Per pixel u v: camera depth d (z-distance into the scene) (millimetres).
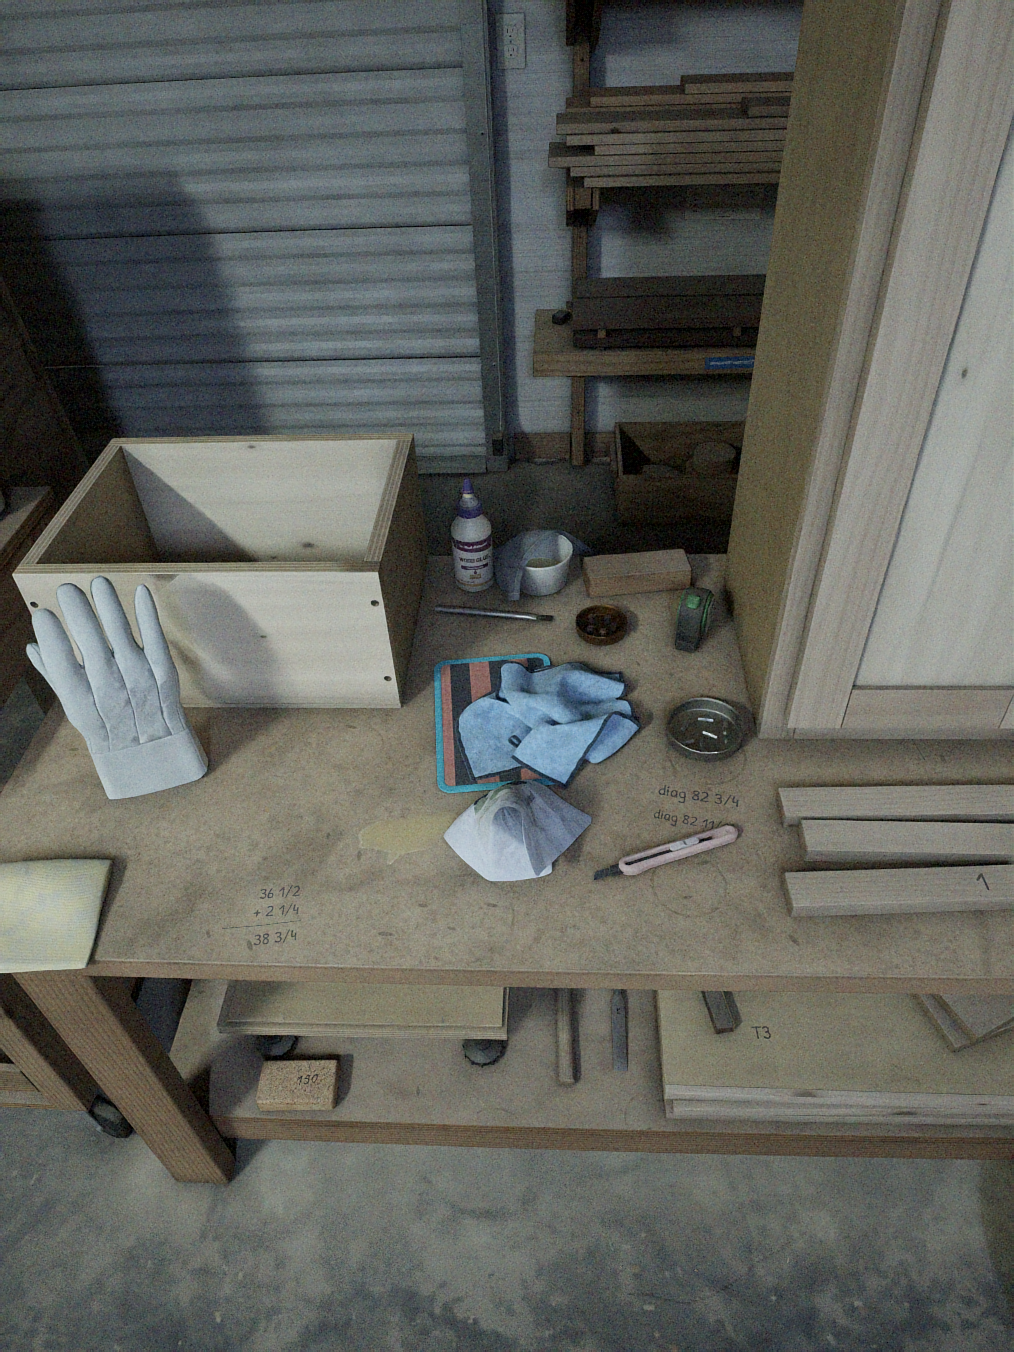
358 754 1040
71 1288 1278
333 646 1031
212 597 991
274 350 2677
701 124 1955
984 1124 1240
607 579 1214
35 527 1212
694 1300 1241
